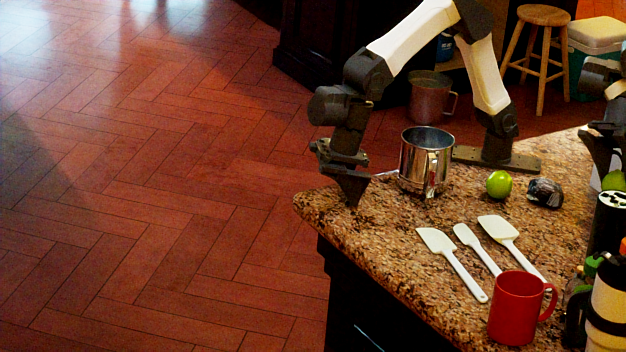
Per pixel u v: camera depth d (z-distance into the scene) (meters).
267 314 3.176
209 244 3.529
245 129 4.444
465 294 1.767
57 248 3.361
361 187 2.005
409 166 2.074
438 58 5.106
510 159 2.263
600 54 5.086
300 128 4.518
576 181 2.229
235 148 4.260
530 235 1.987
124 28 5.429
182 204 3.768
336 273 2.064
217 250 3.499
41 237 3.410
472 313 1.713
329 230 1.957
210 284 3.295
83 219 3.566
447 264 1.857
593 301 1.504
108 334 2.956
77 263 3.295
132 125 4.342
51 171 3.863
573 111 5.023
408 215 2.016
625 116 1.953
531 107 5.019
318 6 4.827
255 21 5.762
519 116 4.899
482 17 2.053
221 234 3.603
